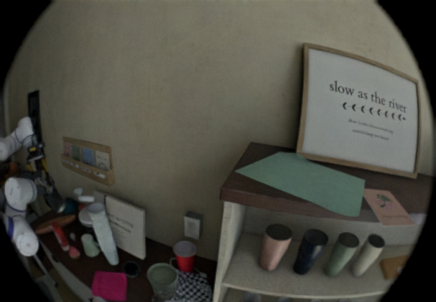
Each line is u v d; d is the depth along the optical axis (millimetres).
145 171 879
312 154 525
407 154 421
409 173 411
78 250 766
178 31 648
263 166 474
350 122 493
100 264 754
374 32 413
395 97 428
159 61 707
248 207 747
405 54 379
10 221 319
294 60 560
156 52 700
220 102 682
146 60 723
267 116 644
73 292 1137
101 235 695
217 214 819
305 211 329
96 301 768
